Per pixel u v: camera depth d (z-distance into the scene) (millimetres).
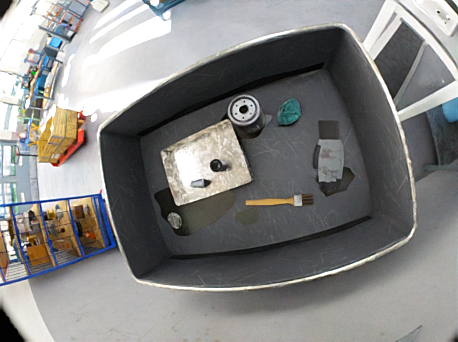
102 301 439
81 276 663
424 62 790
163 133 670
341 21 1023
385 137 326
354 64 345
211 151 613
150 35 1526
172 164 653
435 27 133
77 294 434
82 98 1888
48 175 2402
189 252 634
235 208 590
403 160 270
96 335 210
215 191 607
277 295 450
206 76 434
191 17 1389
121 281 671
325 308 315
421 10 139
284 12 1152
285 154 553
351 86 414
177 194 625
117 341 223
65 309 268
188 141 630
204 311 431
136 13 1680
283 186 553
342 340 183
